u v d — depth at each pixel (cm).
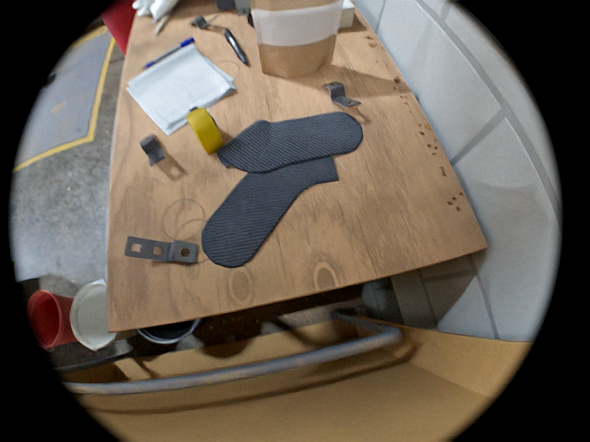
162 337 93.6
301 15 37.0
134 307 34.6
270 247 37.1
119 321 33.9
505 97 28.8
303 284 35.2
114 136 45.2
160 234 38.2
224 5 55.7
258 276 35.7
